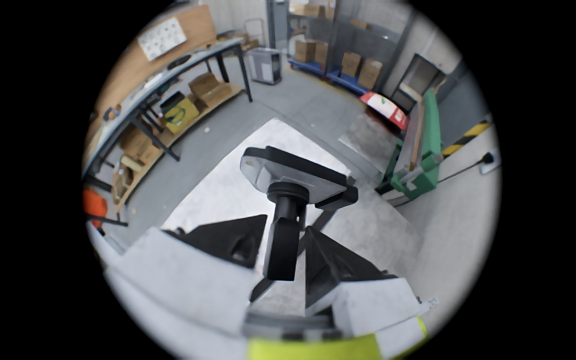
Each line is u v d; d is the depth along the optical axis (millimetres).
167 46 595
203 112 1270
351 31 1177
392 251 239
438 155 146
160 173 1137
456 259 148
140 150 929
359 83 1530
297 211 105
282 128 366
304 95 1599
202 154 1226
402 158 272
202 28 736
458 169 281
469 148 243
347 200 109
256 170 93
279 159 83
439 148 169
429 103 248
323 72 1639
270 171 92
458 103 447
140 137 1033
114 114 430
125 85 520
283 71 1913
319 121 1401
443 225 253
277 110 1464
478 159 189
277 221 90
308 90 1655
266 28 1852
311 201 136
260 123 1378
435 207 332
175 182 1099
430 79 934
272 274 74
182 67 629
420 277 220
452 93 547
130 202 975
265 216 95
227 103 1549
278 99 1554
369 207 282
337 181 95
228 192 292
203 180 302
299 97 1577
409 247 239
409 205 515
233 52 2497
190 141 1301
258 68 1534
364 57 1402
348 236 258
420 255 276
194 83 1298
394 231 257
